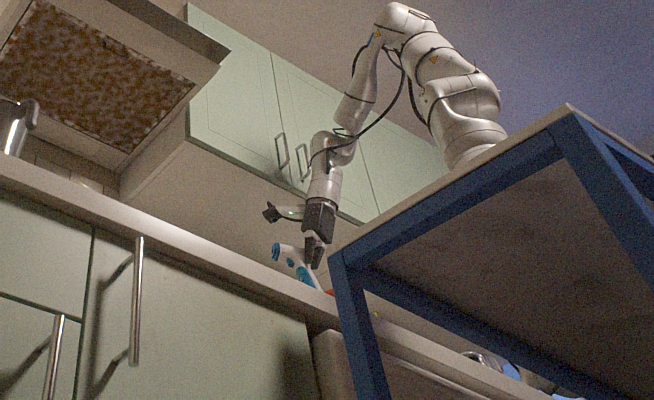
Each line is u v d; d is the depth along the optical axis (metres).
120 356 0.758
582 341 1.117
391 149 2.175
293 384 0.914
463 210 0.859
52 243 0.818
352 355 0.873
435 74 1.268
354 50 2.841
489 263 0.982
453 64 1.234
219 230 1.833
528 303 1.050
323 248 1.479
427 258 0.980
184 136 1.598
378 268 1.001
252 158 1.671
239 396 0.847
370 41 1.534
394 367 0.975
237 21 2.745
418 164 2.221
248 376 0.875
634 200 0.686
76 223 0.859
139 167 1.755
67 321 0.764
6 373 0.688
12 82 1.618
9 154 0.924
